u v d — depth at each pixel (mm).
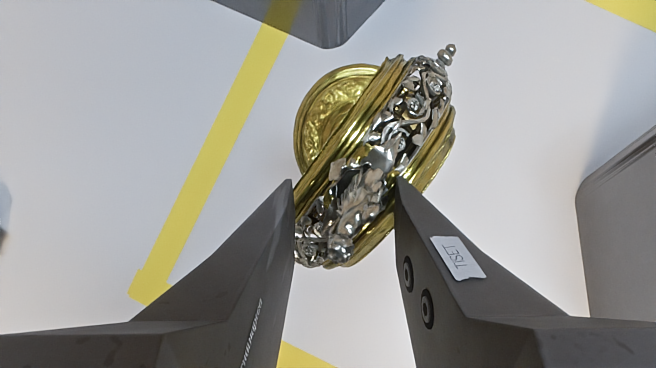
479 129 320
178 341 59
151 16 331
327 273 329
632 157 252
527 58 317
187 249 334
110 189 336
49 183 338
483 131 320
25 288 342
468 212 323
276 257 101
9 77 338
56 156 337
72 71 335
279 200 107
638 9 312
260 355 98
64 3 334
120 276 338
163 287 336
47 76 336
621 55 314
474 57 319
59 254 340
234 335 80
